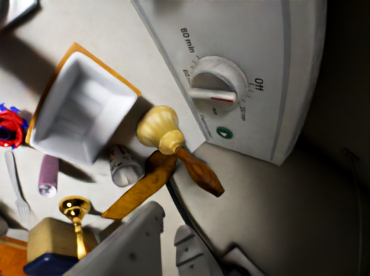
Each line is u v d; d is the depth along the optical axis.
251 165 0.399
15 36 0.066
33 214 0.174
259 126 0.207
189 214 0.387
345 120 0.201
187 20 0.122
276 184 0.341
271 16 0.080
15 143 0.101
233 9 0.092
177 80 0.220
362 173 0.204
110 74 0.126
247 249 0.281
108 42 0.141
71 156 0.144
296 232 0.255
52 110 0.116
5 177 0.118
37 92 0.116
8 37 0.060
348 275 0.119
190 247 0.052
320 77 0.203
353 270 0.119
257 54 0.118
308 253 0.212
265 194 0.340
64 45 0.111
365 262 0.108
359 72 0.123
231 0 0.085
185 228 0.062
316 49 0.085
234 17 0.098
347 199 0.226
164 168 0.319
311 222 0.249
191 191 0.425
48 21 0.084
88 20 0.111
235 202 0.360
